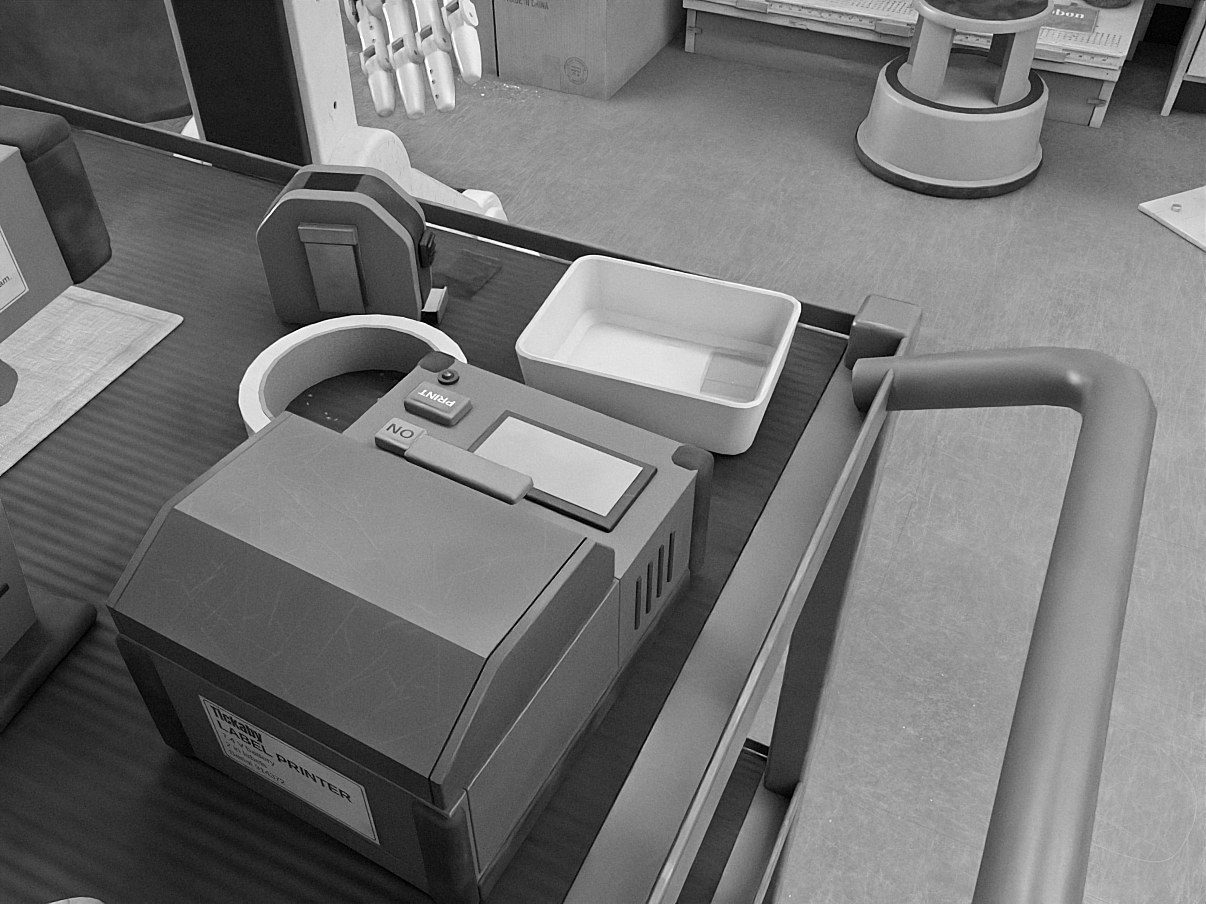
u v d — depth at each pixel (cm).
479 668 27.2
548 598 28.8
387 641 28.1
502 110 265.9
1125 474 36.7
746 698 34.4
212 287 55.4
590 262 51.4
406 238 49.4
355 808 30.4
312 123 102.5
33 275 33.0
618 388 45.1
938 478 171.5
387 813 29.5
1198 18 248.0
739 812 75.3
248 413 44.4
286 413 34.5
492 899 32.2
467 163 246.3
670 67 284.4
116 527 43.1
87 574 41.3
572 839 33.5
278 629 29.0
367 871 32.8
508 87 275.3
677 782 35.2
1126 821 129.2
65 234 33.7
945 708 140.3
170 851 33.3
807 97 271.5
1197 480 171.4
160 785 34.9
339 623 28.6
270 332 52.6
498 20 268.9
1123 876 124.3
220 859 33.1
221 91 101.8
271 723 29.8
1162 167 244.9
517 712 29.6
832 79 279.1
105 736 36.2
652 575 35.8
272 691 28.4
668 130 258.5
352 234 48.7
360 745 27.5
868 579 156.1
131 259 57.2
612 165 245.9
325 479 32.2
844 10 263.9
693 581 41.1
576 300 51.5
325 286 50.8
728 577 41.4
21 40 183.8
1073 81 254.9
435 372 40.5
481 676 27.2
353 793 29.8
